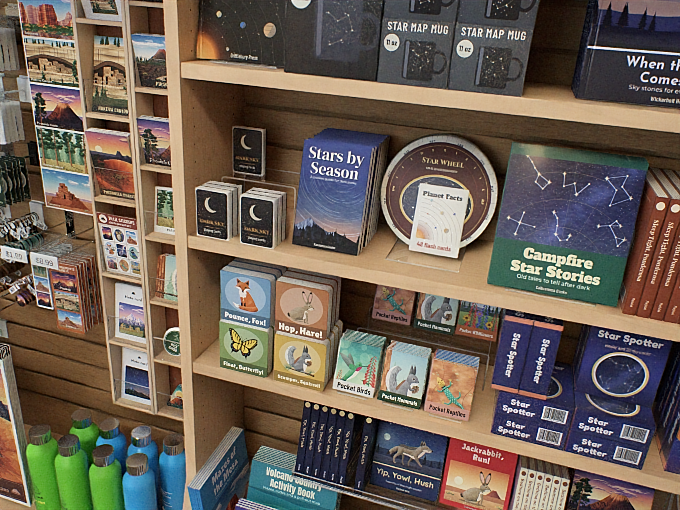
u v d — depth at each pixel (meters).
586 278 0.930
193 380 1.225
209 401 1.319
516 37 0.811
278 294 1.106
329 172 1.041
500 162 1.107
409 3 0.837
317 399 1.142
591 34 0.836
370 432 1.229
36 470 1.421
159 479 1.492
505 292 0.957
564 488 1.134
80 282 1.372
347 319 1.333
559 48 1.010
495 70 0.834
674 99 0.820
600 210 0.909
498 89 0.842
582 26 0.987
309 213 1.062
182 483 1.434
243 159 1.183
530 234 0.944
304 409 1.265
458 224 1.048
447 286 0.975
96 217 1.321
